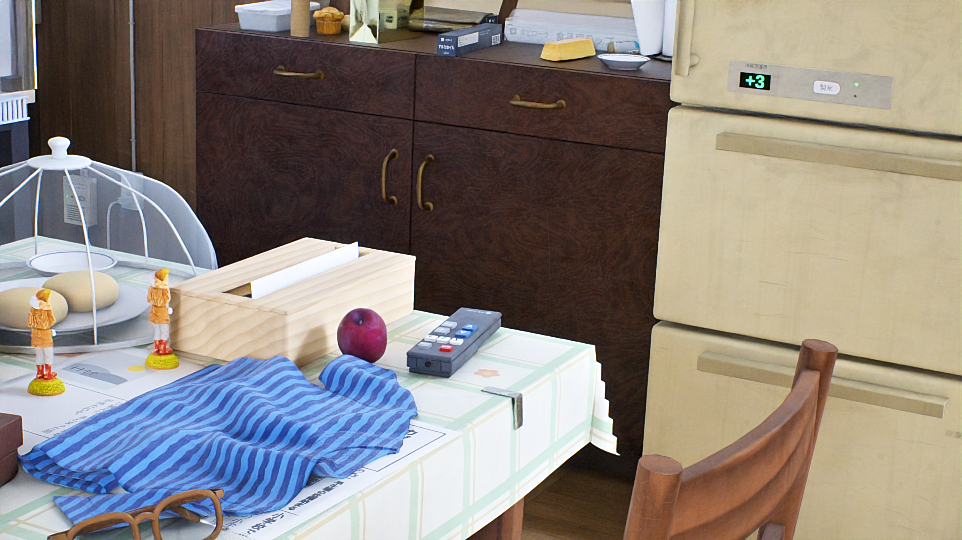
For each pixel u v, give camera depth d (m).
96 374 1.498
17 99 2.800
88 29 4.156
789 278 2.593
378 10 3.266
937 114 2.422
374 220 3.301
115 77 4.149
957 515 2.545
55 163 1.653
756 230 2.602
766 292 2.618
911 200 2.470
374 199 3.290
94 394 1.444
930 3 2.391
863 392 2.538
